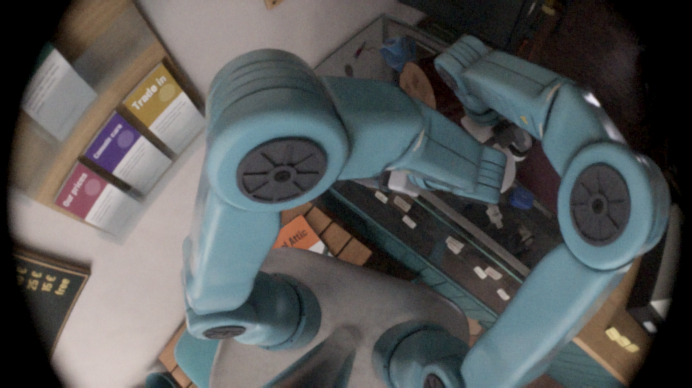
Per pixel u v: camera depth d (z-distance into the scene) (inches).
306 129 6.59
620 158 5.44
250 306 15.80
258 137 6.28
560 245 7.97
